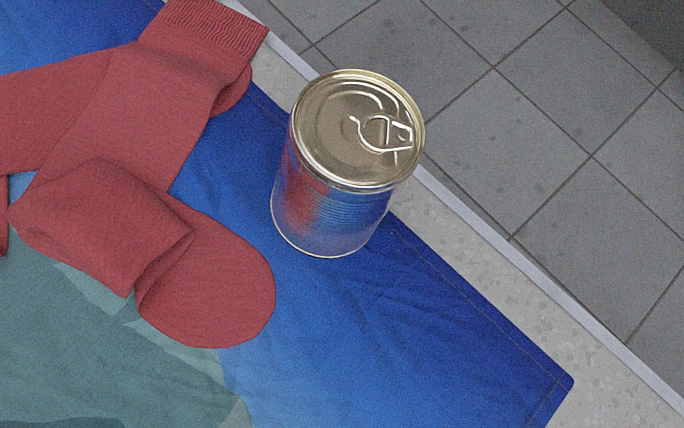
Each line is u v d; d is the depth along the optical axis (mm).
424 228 434
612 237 1330
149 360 365
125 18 454
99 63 432
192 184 412
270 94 453
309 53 1372
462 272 426
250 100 447
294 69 467
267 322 385
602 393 410
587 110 1455
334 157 319
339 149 321
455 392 391
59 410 346
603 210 1353
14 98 411
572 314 440
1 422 338
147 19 458
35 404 345
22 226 361
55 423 343
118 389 356
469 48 1463
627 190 1386
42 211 357
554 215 1325
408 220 434
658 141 1459
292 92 458
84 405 349
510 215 1305
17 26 435
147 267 372
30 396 346
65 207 360
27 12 440
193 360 370
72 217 357
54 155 397
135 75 421
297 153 317
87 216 360
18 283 369
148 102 423
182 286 383
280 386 373
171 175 411
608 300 1269
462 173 1324
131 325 371
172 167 413
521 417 393
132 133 415
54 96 417
